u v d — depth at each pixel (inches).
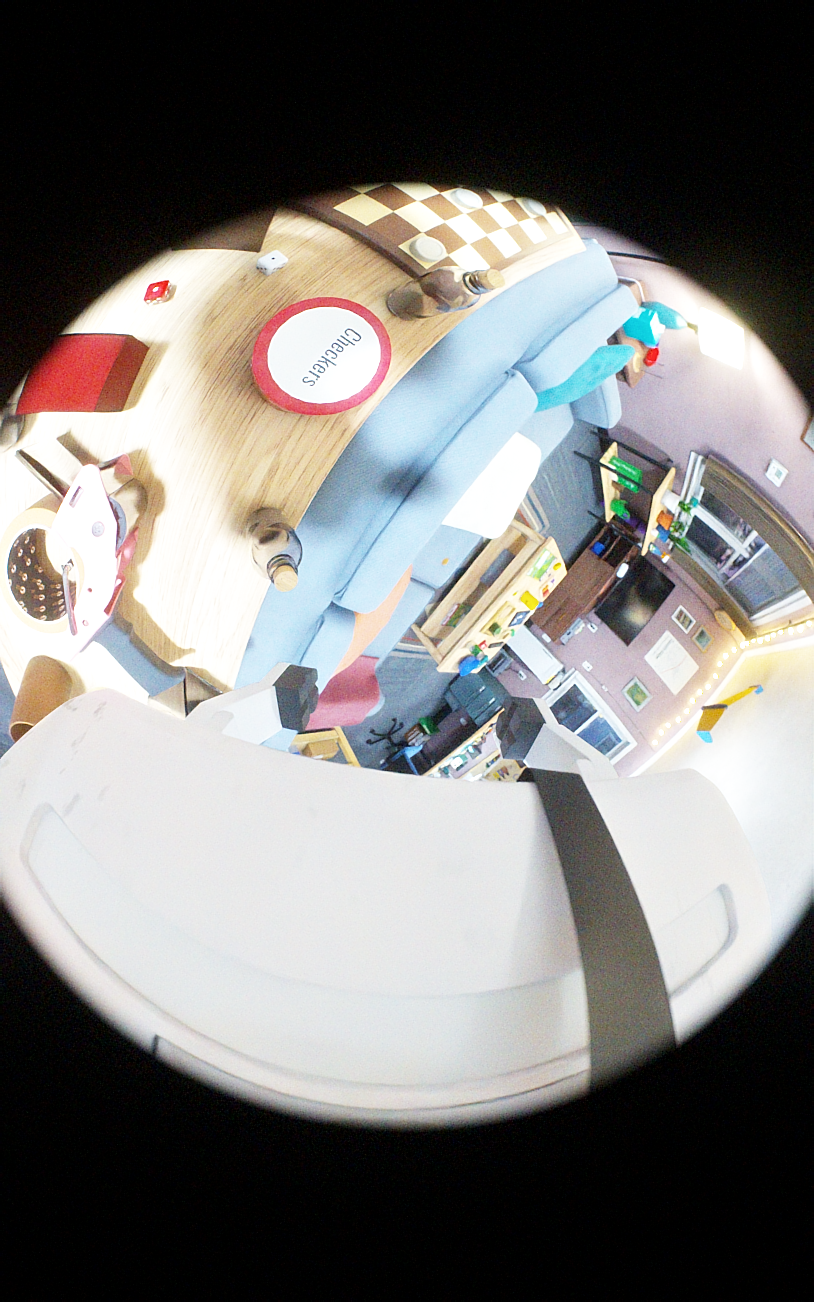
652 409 26.68
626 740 95.01
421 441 12.29
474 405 11.07
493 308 5.62
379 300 3.03
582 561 96.71
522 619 73.46
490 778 134.61
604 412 22.63
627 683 95.48
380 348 3.71
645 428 34.38
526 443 25.72
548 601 106.73
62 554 3.14
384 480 13.35
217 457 5.20
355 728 114.24
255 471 6.27
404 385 9.12
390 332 4.22
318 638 18.49
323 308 2.23
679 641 79.17
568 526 84.70
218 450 5.06
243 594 9.30
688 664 75.67
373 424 10.37
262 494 6.99
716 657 65.61
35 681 3.15
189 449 4.45
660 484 39.85
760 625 37.32
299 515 8.34
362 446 11.12
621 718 95.83
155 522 5.26
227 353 2.81
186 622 8.42
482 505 30.23
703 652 70.20
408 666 98.05
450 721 155.21
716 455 20.15
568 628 102.63
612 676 100.49
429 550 37.65
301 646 19.54
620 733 97.46
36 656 3.47
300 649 19.64
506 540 64.54
